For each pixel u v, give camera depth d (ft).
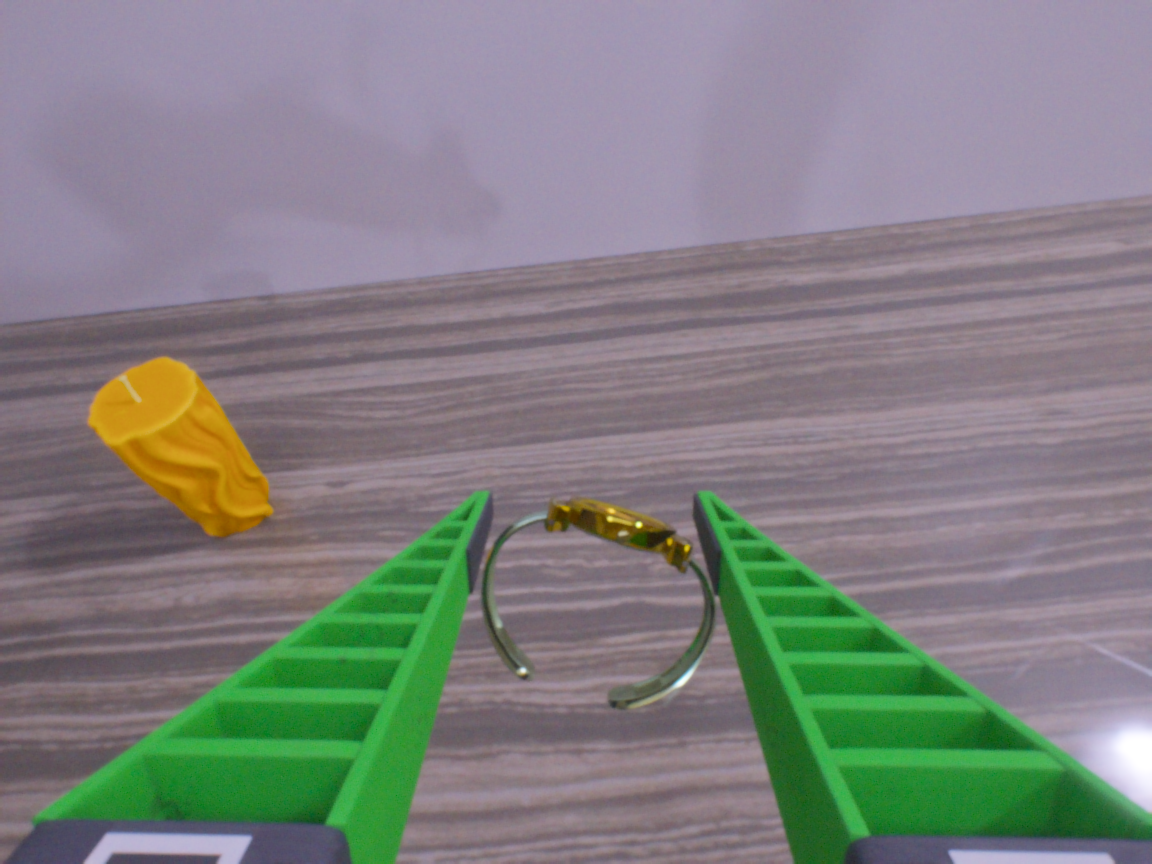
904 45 1.722
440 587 0.433
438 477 1.613
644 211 2.050
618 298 2.023
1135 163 2.047
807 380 1.725
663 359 1.825
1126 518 1.383
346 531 1.529
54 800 1.189
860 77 1.778
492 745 1.189
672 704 1.210
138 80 1.649
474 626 1.345
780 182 2.007
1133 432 1.528
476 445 1.672
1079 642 1.222
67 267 2.051
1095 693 1.162
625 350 1.862
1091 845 0.240
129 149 1.781
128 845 0.245
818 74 1.763
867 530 1.416
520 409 1.743
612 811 1.103
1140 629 1.229
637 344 1.875
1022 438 1.543
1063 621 1.251
